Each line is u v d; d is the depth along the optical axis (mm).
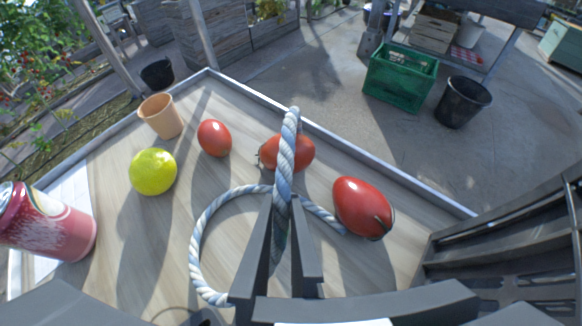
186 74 1721
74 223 147
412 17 1686
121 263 154
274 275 144
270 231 81
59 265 143
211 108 334
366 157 208
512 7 555
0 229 77
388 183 193
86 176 245
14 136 1386
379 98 1138
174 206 205
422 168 760
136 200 213
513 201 64
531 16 500
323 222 175
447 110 859
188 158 257
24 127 1471
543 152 607
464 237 94
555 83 970
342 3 3089
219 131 235
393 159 828
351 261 143
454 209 144
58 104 1723
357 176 207
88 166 262
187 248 168
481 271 64
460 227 100
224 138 230
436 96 1099
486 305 75
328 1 3074
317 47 1803
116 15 1995
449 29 948
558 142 606
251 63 1700
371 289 122
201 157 257
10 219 86
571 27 849
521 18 544
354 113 1091
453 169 715
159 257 161
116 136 310
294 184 212
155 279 144
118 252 163
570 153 528
